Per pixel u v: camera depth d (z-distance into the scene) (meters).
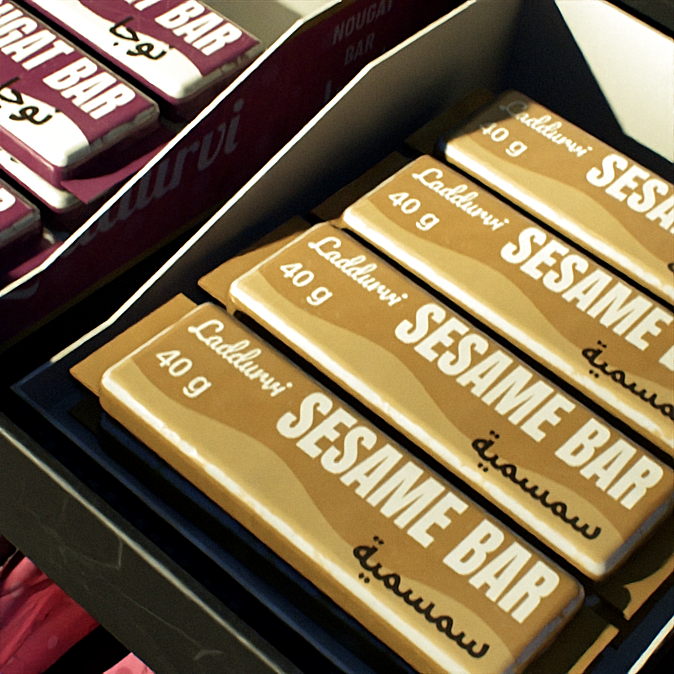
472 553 0.291
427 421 0.312
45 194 0.363
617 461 0.311
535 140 0.378
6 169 0.369
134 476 0.321
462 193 0.361
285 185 0.359
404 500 0.298
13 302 0.339
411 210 0.355
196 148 0.362
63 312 0.359
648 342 0.336
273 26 0.438
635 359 0.332
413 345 0.326
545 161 0.373
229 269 0.344
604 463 0.311
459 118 0.391
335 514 0.294
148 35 0.387
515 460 0.308
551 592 0.288
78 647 0.524
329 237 0.345
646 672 0.306
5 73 0.370
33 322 0.351
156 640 0.294
